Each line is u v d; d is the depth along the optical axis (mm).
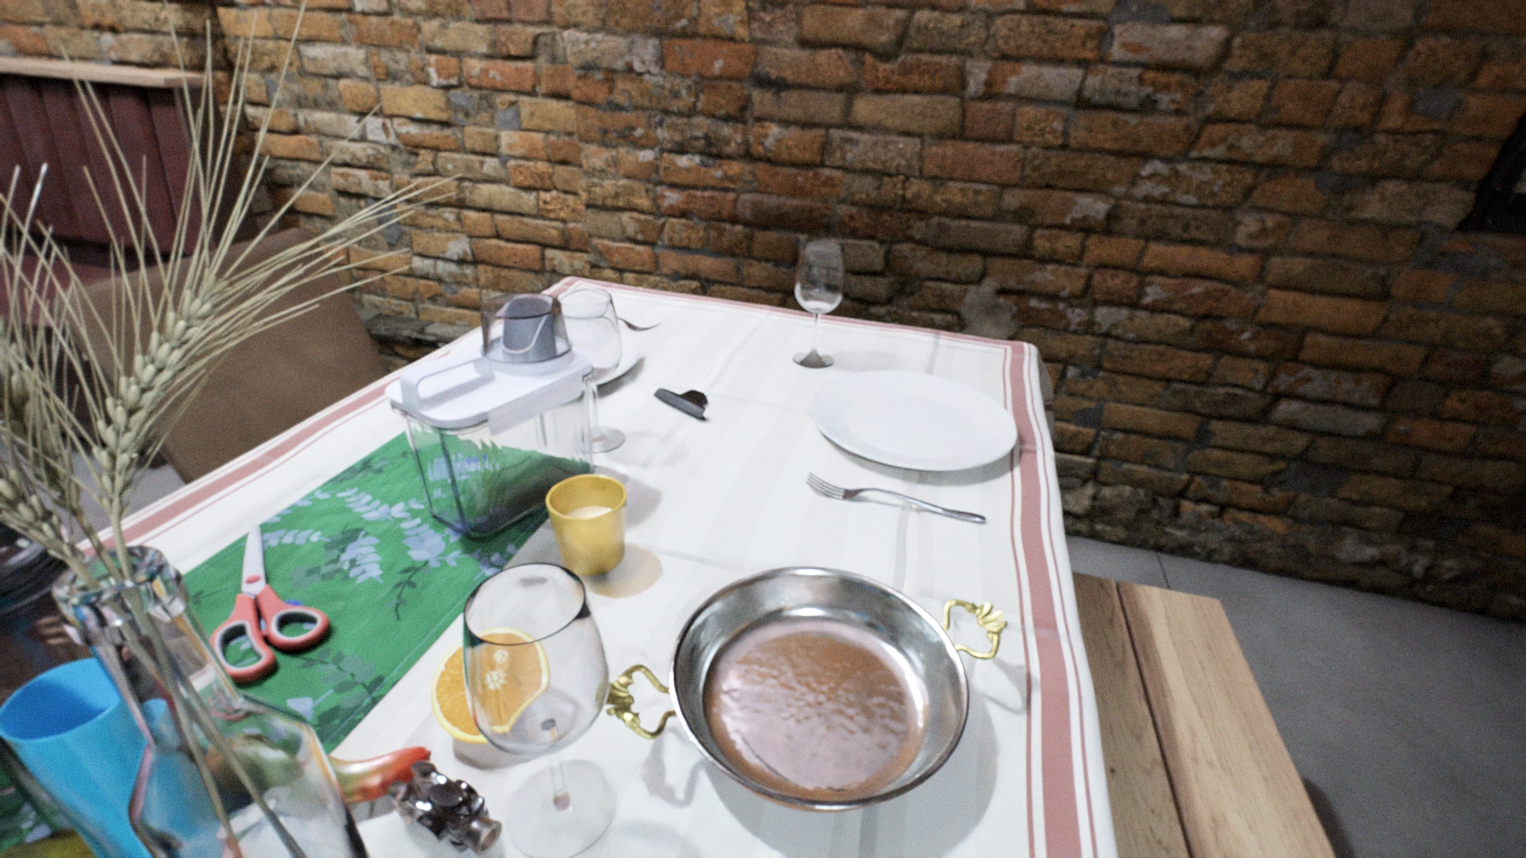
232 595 588
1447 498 1679
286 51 2013
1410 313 1508
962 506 765
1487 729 1460
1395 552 1738
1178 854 742
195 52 1979
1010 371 1092
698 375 1020
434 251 2211
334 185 2183
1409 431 1623
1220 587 1809
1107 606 1073
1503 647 1675
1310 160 1419
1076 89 1462
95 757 286
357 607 584
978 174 1593
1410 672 1588
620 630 580
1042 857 434
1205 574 1852
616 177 1827
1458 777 1355
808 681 542
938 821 452
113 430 199
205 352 1069
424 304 2336
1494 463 1613
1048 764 490
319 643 549
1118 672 958
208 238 189
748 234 1803
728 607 570
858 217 1717
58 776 282
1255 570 1873
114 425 203
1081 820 453
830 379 1034
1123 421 1788
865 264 1761
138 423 195
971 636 596
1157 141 1470
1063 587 653
